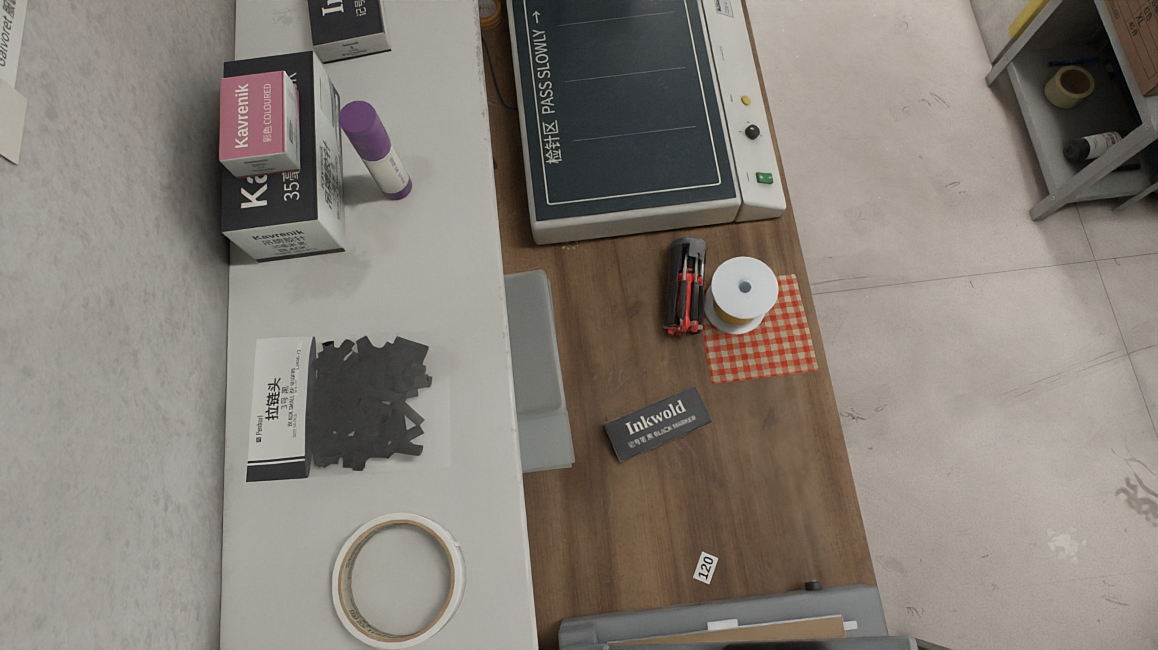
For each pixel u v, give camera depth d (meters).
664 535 1.022
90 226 0.396
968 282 1.951
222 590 0.484
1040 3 1.894
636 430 1.041
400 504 0.496
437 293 0.540
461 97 0.589
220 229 0.547
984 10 2.139
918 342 1.908
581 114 1.126
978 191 2.027
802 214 2.026
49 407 0.349
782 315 1.108
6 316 0.330
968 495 1.791
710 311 1.111
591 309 1.123
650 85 1.136
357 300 0.541
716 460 1.049
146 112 0.465
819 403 1.068
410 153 0.576
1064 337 1.897
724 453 1.052
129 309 0.422
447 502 0.496
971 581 1.733
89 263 0.392
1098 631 1.692
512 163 1.202
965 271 1.960
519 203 1.181
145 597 0.405
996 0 2.078
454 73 0.596
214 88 0.566
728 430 1.061
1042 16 1.857
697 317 1.058
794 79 2.153
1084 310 1.917
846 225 2.012
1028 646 1.688
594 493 1.042
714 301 1.096
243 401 0.522
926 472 1.811
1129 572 1.726
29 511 0.329
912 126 2.094
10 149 0.343
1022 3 1.969
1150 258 1.952
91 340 0.386
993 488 1.794
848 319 1.933
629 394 1.082
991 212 2.007
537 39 1.169
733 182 1.083
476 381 0.520
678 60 1.148
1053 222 1.992
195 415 0.480
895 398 1.867
